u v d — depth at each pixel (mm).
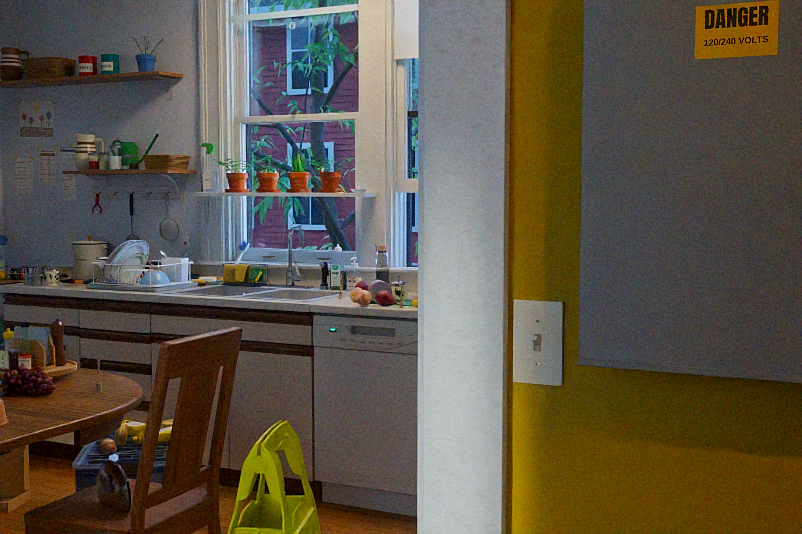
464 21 1359
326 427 4377
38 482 4796
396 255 4932
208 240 5365
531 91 1346
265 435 1823
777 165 1116
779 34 1106
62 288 5016
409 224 5015
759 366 1139
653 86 1171
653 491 1309
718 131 1142
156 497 2820
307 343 4387
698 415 1276
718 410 1265
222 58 5268
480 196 1366
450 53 1372
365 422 4287
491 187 1358
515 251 1372
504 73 1339
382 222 4891
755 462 1249
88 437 2984
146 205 5570
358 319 4263
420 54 1409
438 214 1396
